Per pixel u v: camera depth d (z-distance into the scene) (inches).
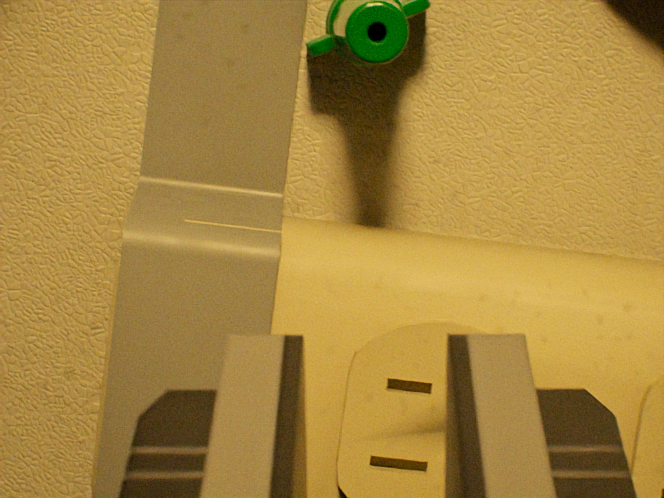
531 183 12.23
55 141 12.07
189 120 12.05
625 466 5.75
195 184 12.11
